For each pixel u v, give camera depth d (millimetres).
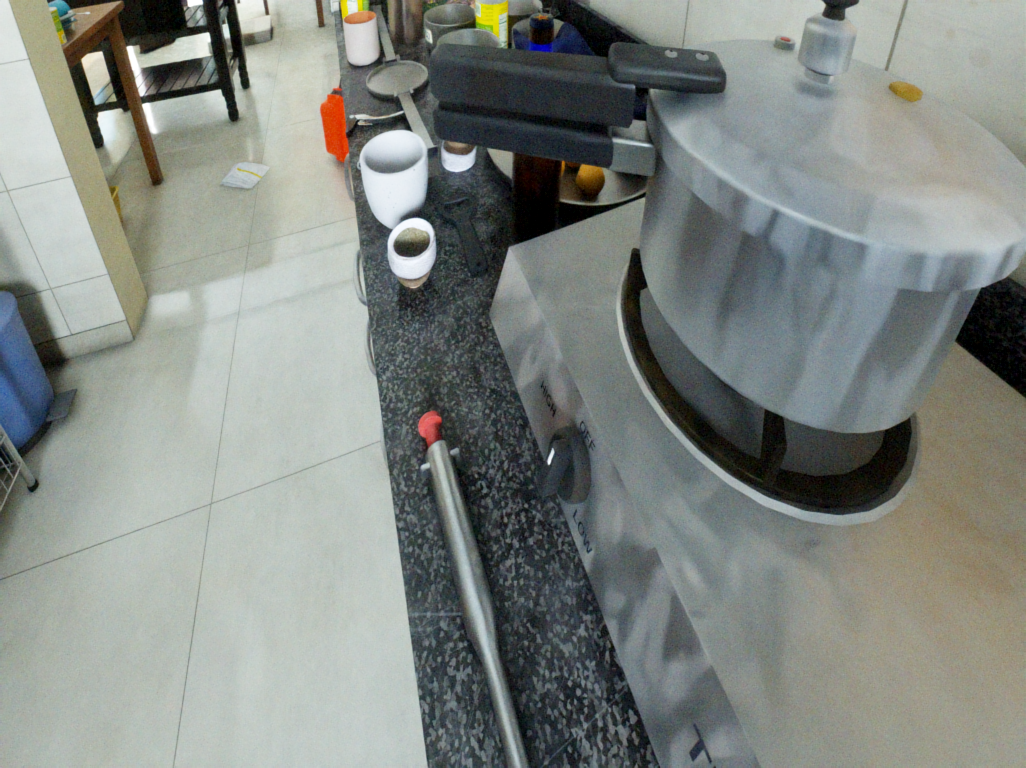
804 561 212
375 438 1166
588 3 1010
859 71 259
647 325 333
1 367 1061
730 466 248
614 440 269
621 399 290
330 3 4436
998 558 202
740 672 183
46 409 1187
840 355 200
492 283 491
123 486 1069
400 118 788
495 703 228
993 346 358
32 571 924
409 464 345
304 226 1862
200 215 1935
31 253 1231
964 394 267
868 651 183
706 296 243
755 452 255
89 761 708
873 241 173
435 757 222
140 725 745
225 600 892
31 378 1145
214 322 1479
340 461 1120
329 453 1137
